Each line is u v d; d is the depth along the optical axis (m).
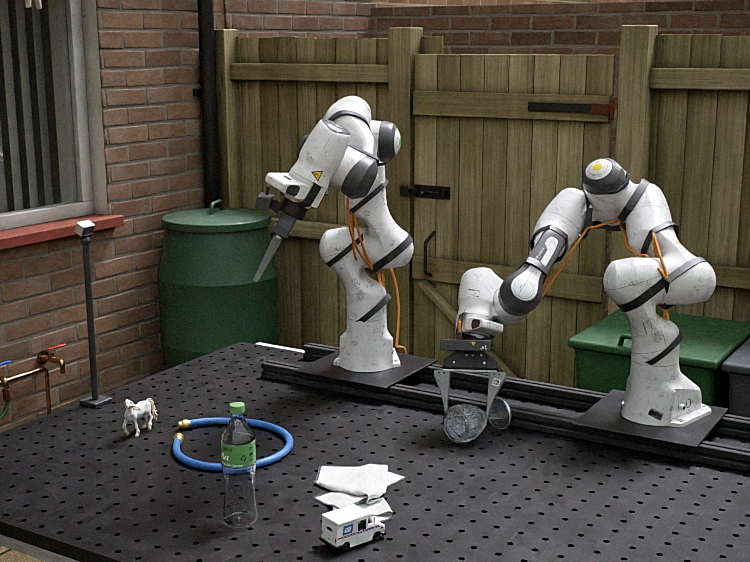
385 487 2.286
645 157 3.744
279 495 2.255
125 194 4.355
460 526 2.109
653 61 3.698
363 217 2.842
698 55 3.631
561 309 4.004
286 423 2.677
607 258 5.251
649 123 3.738
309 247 4.666
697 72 3.594
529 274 2.578
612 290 2.488
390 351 2.963
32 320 4.024
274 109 4.625
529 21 5.236
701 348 3.278
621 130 3.738
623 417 2.577
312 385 2.958
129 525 2.119
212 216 4.293
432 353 4.348
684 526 2.105
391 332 4.420
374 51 4.302
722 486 2.292
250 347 3.339
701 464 2.410
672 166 3.747
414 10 5.563
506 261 4.090
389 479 2.332
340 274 2.915
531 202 3.988
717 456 2.402
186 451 2.498
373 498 2.227
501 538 2.058
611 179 2.652
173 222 4.245
